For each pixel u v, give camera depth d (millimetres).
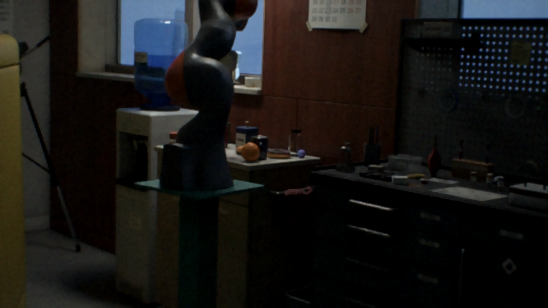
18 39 5127
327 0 3393
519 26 2682
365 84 3273
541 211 2219
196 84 2663
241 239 3251
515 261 2234
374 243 2614
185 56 2730
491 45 2766
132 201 3899
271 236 3314
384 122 3212
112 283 4257
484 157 2817
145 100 4477
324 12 3409
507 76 2728
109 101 4763
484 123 2808
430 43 2857
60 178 5289
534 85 2656
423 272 2474
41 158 5340
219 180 2710
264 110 3742
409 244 2507
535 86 2654
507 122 2740
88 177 5013
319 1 3429
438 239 2424
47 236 5215
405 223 2513
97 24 5061
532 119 2670
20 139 3694
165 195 3633
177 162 2661
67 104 5149
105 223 4896
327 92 3435
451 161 2921
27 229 5318
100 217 4935
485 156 2814
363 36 3263
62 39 5139
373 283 2630
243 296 3267
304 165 3398
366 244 2641
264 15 3694
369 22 3235
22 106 5202
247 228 3218
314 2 3453
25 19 5143
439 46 2926
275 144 3702
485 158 2877
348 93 3345
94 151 4936
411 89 2958
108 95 4767
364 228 2642
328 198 2755
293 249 3415
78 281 4271
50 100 5318
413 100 3030
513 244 2235
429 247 2451
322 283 2806
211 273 2823
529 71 2666
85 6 4988
